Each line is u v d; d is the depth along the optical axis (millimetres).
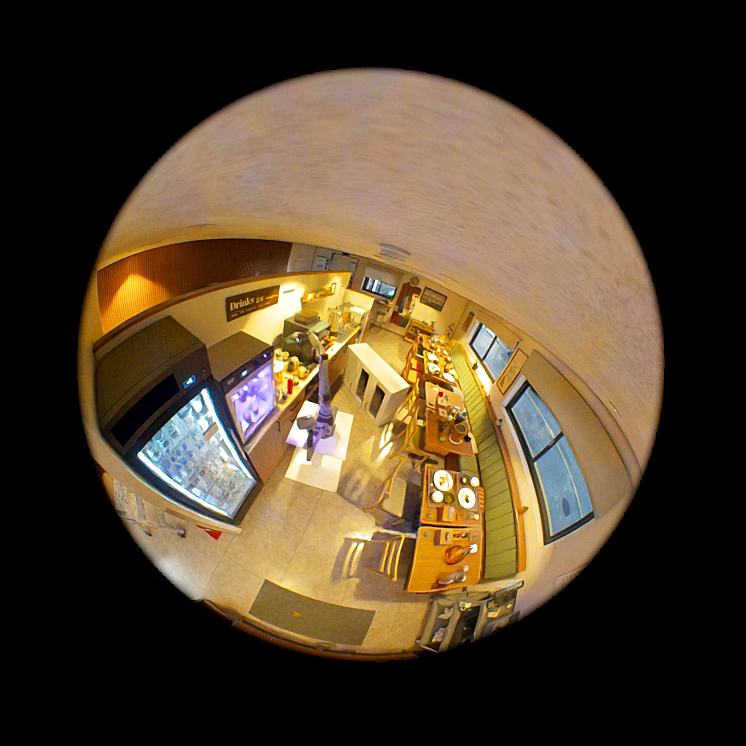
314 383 2225
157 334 374
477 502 1173
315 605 421
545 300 158
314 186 109
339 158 57
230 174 51
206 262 1923
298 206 190
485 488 1522
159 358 314
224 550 559
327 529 1243
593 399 642
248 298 1187
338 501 1558
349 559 1002
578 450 615
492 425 2086
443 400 2288
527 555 420
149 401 235
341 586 701
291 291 1774
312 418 798
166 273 1172
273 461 1476
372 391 2569
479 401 2666
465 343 4439
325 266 5587
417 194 90
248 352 885
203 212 139
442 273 727
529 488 1001
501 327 2731
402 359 4801
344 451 1339
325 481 1708
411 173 62
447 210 99
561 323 184
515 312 562
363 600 577
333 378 2923
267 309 1516
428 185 71
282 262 4166
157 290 1126
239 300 1096
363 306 3529
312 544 1049
